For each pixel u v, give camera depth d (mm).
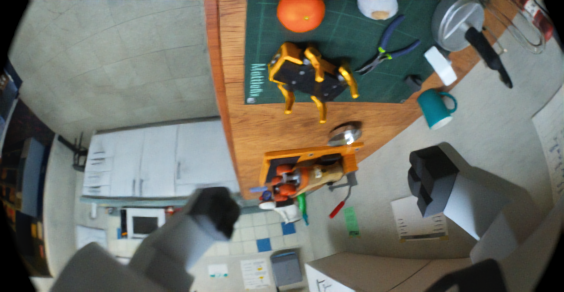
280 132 474
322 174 628
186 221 55
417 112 515
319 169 630
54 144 1028
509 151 218
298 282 1629
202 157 1560
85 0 354
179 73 1223
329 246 1398
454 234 381
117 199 1175
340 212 1213
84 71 772
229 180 1518
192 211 57
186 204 62
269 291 1531
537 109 114
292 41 228
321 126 486
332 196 1329
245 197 1322
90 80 876
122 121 1481
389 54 259
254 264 1656
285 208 1159
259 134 463
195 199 63
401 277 433
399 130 636
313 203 1734
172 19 813
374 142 702
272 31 208
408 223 608
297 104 375
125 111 1373
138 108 1406
